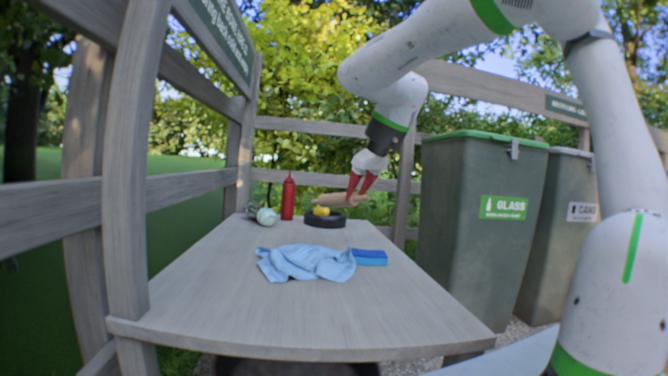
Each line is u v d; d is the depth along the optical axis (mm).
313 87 2692
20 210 265
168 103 2855
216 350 372
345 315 499
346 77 656
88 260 479
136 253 376
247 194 1345
